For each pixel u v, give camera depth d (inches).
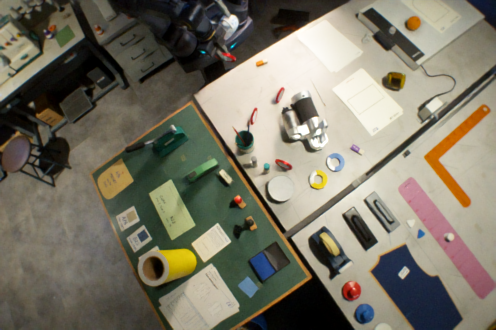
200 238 44.70
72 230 85.09
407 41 47.69
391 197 42.17
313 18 98.84
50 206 88.76
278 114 48.78
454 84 46.35
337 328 67.86
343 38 52.07
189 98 94.21
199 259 43.75
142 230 46.21
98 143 93.65
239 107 50.11
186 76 97.22
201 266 43.37
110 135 93.96
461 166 42.01
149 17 37.88
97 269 80.22
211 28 32.36
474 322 34.76
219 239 44.31
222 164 48.09
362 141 45.51
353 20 53.35
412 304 36.85
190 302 41.66
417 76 47.91
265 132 48.06
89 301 77.43
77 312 76.74
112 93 99.49
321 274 40.15
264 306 40.43
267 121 48.63
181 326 40.65
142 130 92.79
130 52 82.45
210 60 53.17
